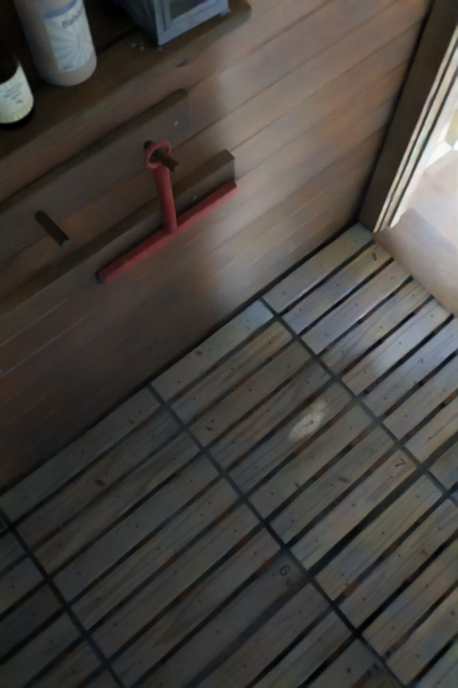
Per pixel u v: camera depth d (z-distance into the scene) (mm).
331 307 1782
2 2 615
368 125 1420
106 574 1515
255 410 1646
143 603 1453
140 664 1406
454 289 1745
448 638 1436
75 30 589
